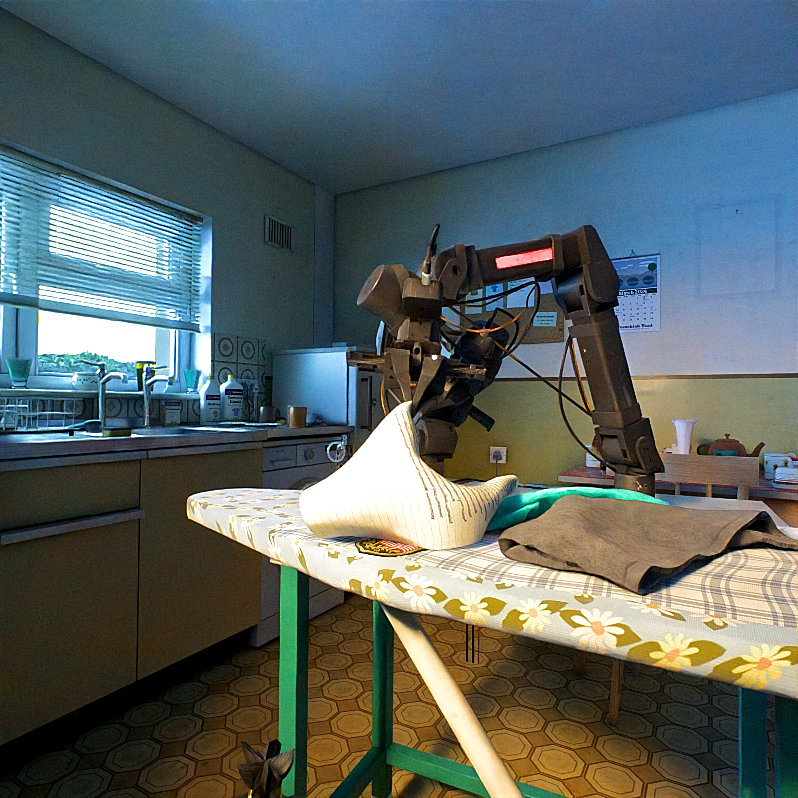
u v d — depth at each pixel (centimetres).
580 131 271.0
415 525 46.9
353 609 265.4
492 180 301.4
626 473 88.4
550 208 284.9
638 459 85.0
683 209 253.6
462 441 307.6
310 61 217.7
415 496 47.0
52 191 210.1
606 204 270.8
